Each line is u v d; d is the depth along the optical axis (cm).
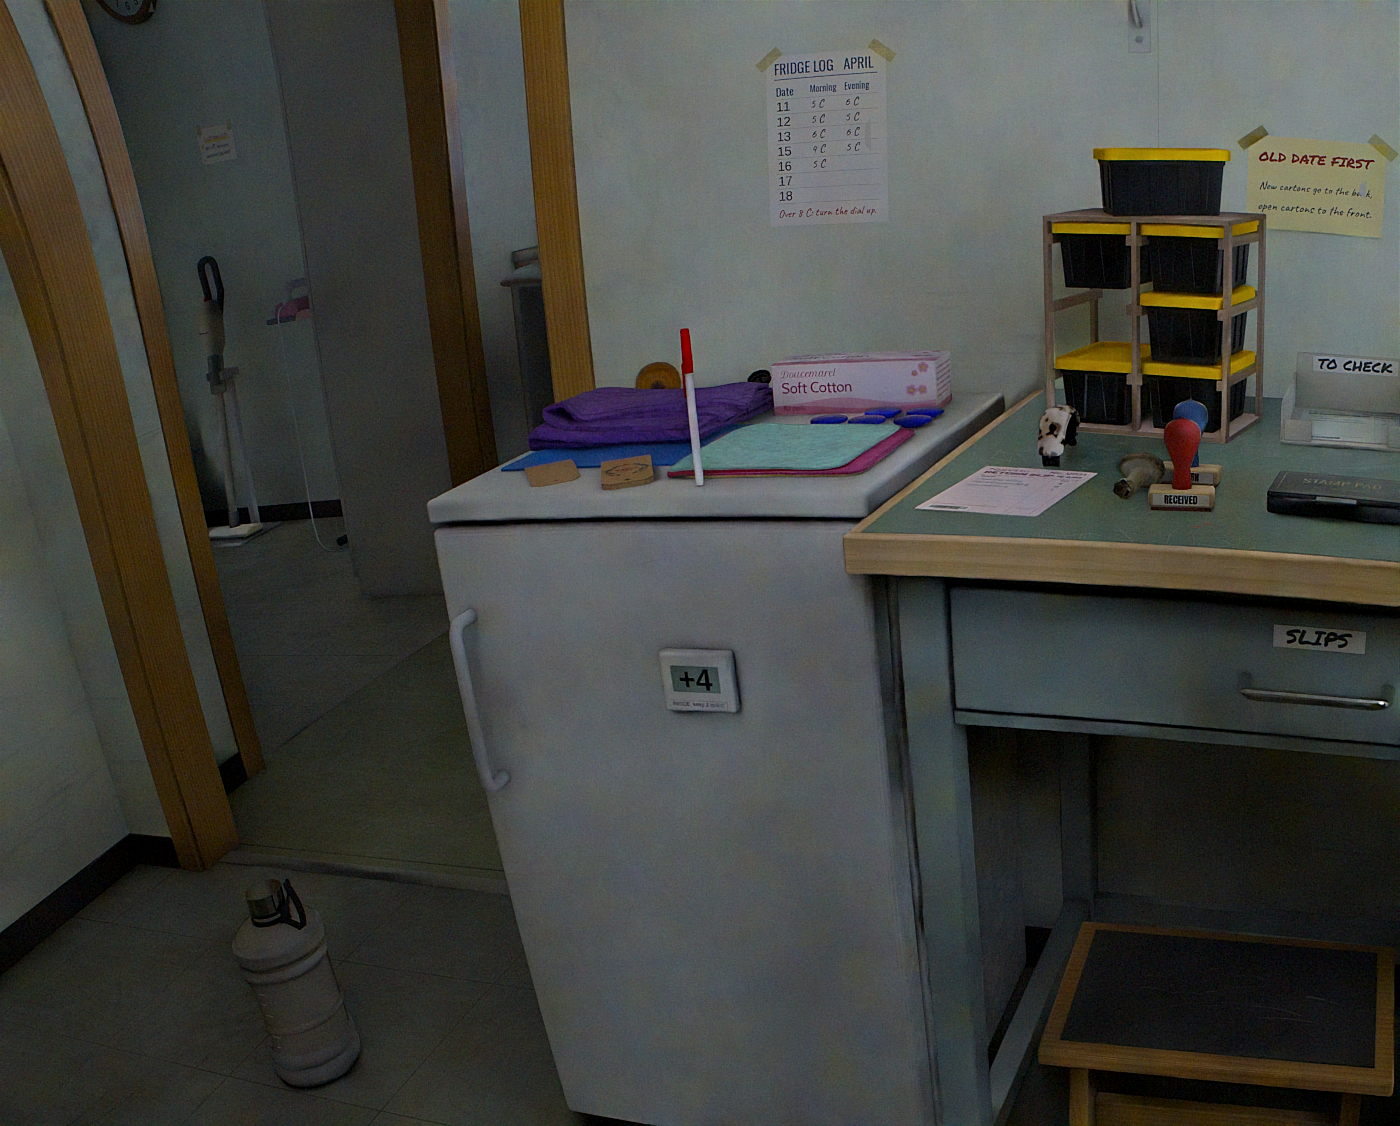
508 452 334.1
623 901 144.4
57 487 187.1
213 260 387.5
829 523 118.1
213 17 347.3
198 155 373.5
